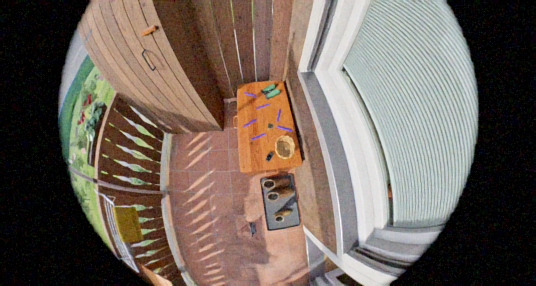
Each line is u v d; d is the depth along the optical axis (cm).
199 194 110.3
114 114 55.2
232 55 109.3
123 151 60.7
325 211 57.7
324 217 57.6
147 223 52.8
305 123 89.3
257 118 104.5
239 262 70.2
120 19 20.3
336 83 67.5
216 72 123.5
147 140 99.1
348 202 42.2
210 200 108.6
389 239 16.2
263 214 104.9
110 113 49.9
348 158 51.4
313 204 76.7
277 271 63.9
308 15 57.3
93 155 26.3
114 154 48.5
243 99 113.3
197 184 115.9
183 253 63.1
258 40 99.9
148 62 51.3
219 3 65.5
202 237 83.2
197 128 134.8
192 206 101.9
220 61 112.6
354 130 54.0
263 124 102.0
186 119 114.4
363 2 30.2
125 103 70.2
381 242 18.3
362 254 19.9
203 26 78.3
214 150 137.4
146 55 47.0
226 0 64.7
